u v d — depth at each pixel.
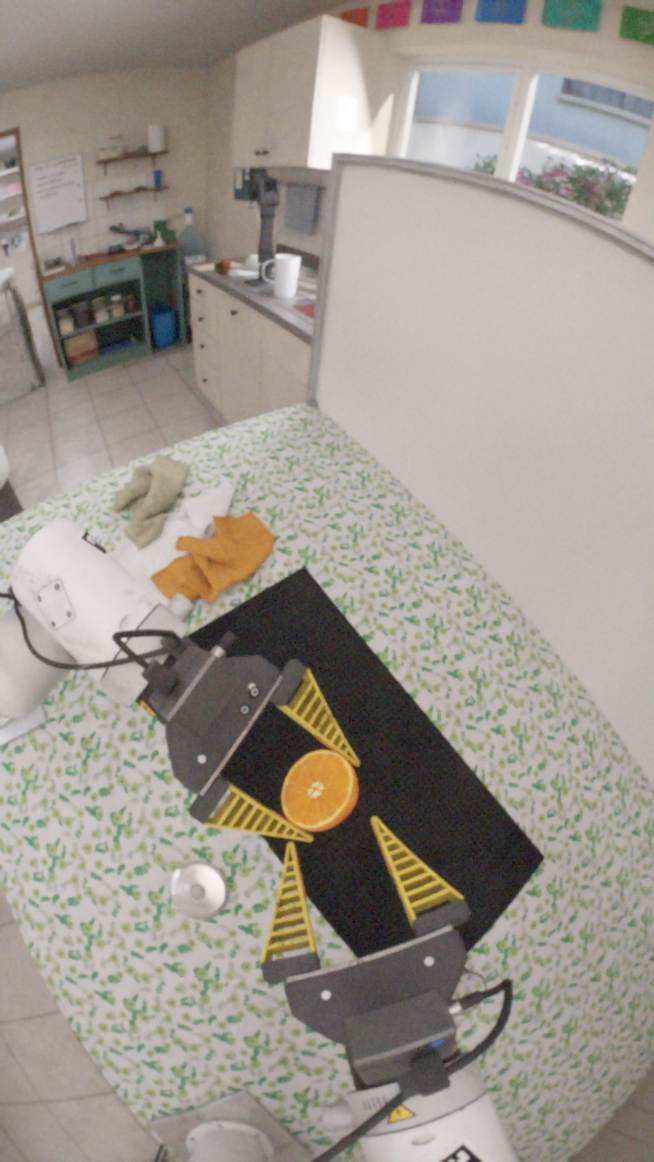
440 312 0.599
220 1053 0.292
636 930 0.363
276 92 0.860
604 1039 0.243
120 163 1.715
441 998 0.094
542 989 0.337
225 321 1.639
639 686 0.523
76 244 2.052
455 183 0.416
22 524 0.760
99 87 1.106
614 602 0.534
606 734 0.591
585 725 0.602
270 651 0.648
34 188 1.499
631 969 0.318
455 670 0.655
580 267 0.349
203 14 0.566
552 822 0.503
